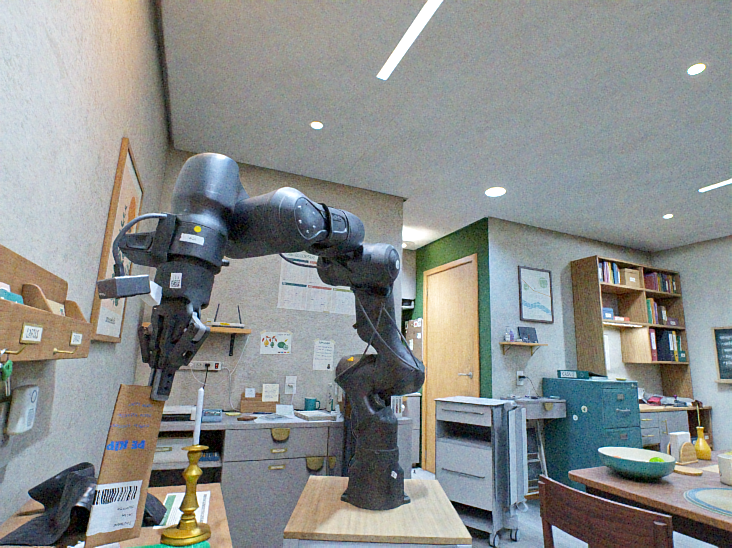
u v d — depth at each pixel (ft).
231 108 7.110
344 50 5.667
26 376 2.604
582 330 12.489
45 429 3.064
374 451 3.330
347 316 9.666
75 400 3.811
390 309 3.453
